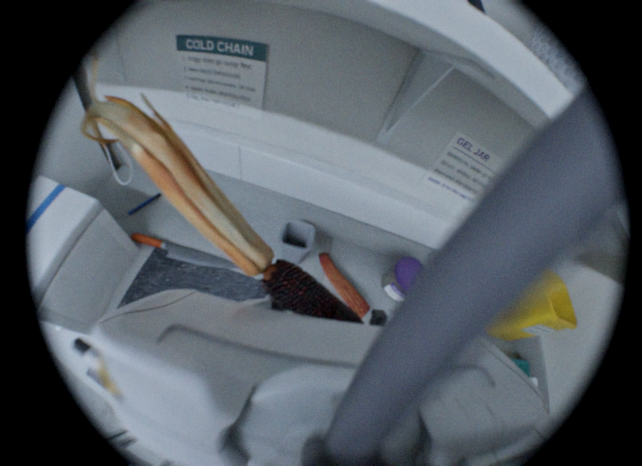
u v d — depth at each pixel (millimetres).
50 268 166
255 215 573
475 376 66
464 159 342
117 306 321
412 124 323
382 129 338
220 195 110
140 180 519
